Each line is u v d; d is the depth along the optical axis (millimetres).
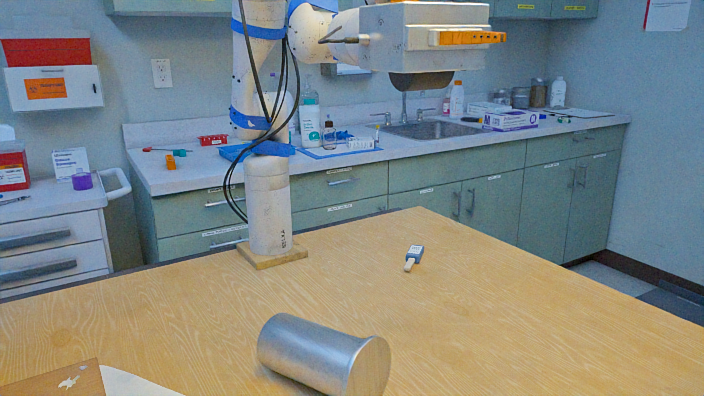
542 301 883
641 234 2786
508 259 1048
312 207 1862
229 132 2199
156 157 1862
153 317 843
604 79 2823
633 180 2774
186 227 1637
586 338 775
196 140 2135
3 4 1706
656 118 2610
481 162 2252
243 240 1707
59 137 1896
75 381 679
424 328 805
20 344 772
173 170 1679
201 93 2119
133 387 674
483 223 2368
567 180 2611
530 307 864
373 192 1988
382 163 1972
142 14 1810
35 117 1840
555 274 981
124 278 980
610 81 2794
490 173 2301
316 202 1865
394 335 787
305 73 2216
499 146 2283
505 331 795
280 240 1032
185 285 950
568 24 2962
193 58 2065
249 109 922
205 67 2099
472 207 2243
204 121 2131
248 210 1023
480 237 1162
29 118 1831
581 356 732
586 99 2941
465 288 930
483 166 2265
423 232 1194
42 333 800
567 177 2604
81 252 1608
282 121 964
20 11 1735
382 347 632
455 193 2206
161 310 864
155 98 2032
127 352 750
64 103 1759
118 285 953
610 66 2780
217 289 934
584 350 745
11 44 1650
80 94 1777
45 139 1875
